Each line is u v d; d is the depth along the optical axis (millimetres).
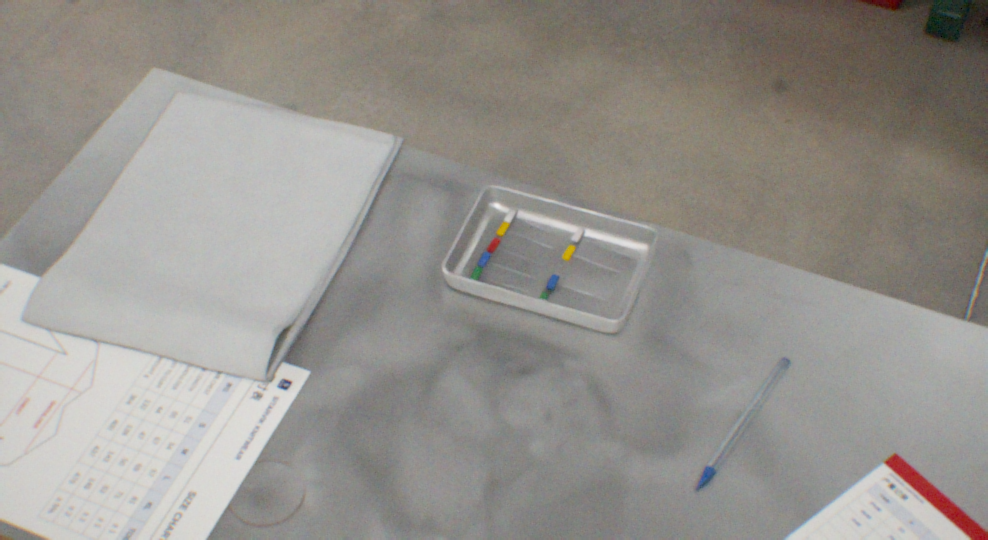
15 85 2704
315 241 1298
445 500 1136
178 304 1229
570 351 1227
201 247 1298
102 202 1337
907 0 2827
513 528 1120
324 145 1375
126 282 1253
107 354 1229
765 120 2621
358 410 1191
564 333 1239
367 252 1300
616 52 2741
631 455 1161
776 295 1263
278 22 2808
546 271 1278
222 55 2750
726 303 1258
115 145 1389
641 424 1179
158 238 1306
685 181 2527
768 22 2790
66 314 1237
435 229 1316
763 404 1190
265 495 1141
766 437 1170
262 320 1226
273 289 1264
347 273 1285
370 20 2808
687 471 1150
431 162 1370
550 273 1276
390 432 1177
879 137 2590
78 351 1231
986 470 1148
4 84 2706
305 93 2680
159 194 1339
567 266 1281
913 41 2751
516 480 1147
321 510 1132
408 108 2652
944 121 2613
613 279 1271
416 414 1188
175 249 1297
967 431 1171
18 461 1162
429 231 1315
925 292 2364
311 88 2689
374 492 1142
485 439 1172
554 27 2789
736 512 1126
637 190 2515
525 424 1181
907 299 2355
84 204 1341
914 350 1223
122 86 2698
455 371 1215
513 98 2665
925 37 2758
